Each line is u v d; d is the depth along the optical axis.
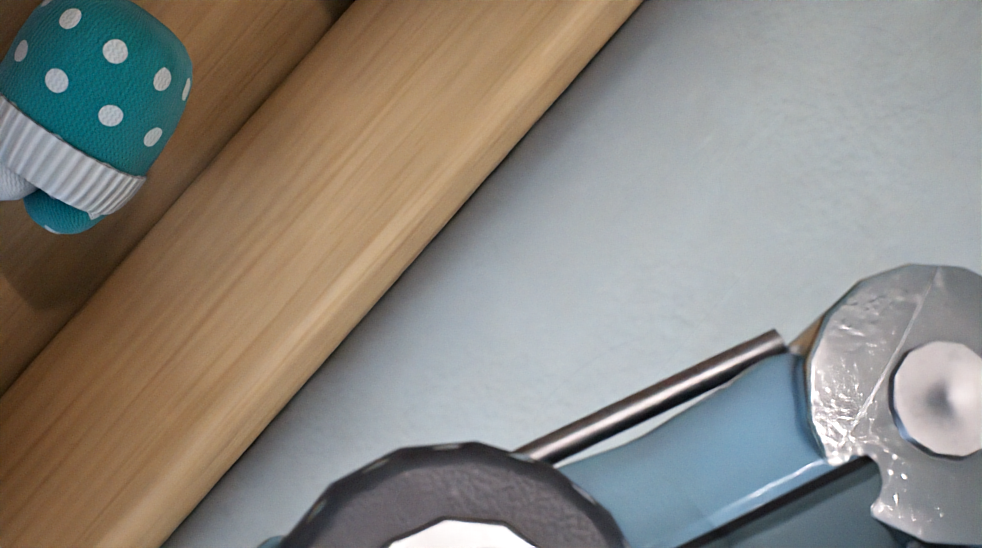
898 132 0.467
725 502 0.110
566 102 0.521
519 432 0.479
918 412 0.112
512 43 0.493
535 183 0.513
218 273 0.505
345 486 0.103
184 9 0.497
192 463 0.482
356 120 0.507
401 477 0.104
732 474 0.111
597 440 0.118
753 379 0.115
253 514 0.507
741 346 0.121
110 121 0.445
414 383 0.502
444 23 0.508
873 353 0.113
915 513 0.110
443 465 0.104
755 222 0.475
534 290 0.497
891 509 0.110
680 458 0.112
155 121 0.454
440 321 0.507
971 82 0.464
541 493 0.105
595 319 0.484
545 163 0.515
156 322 0.508
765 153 0.483
